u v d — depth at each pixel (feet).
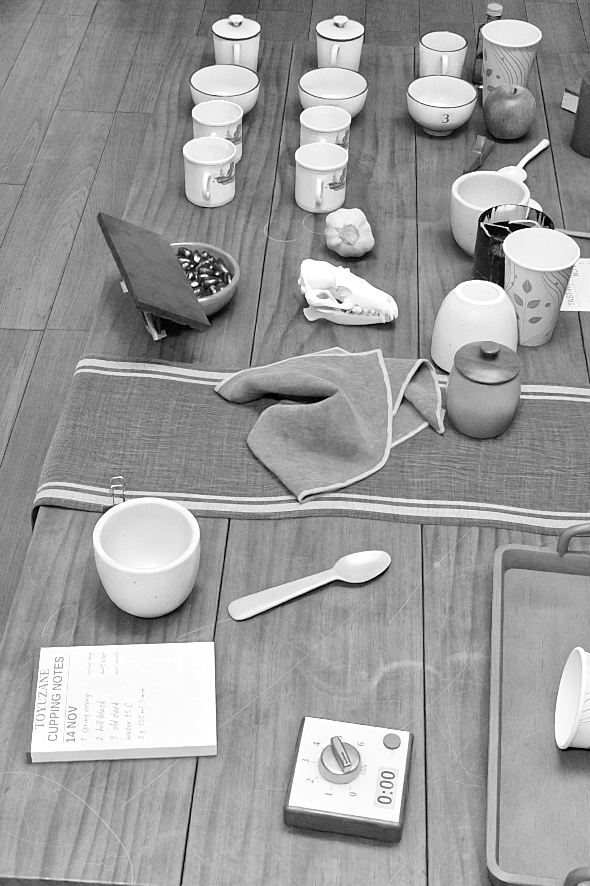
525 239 4.818
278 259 5.265
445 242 5.377
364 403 4.543
